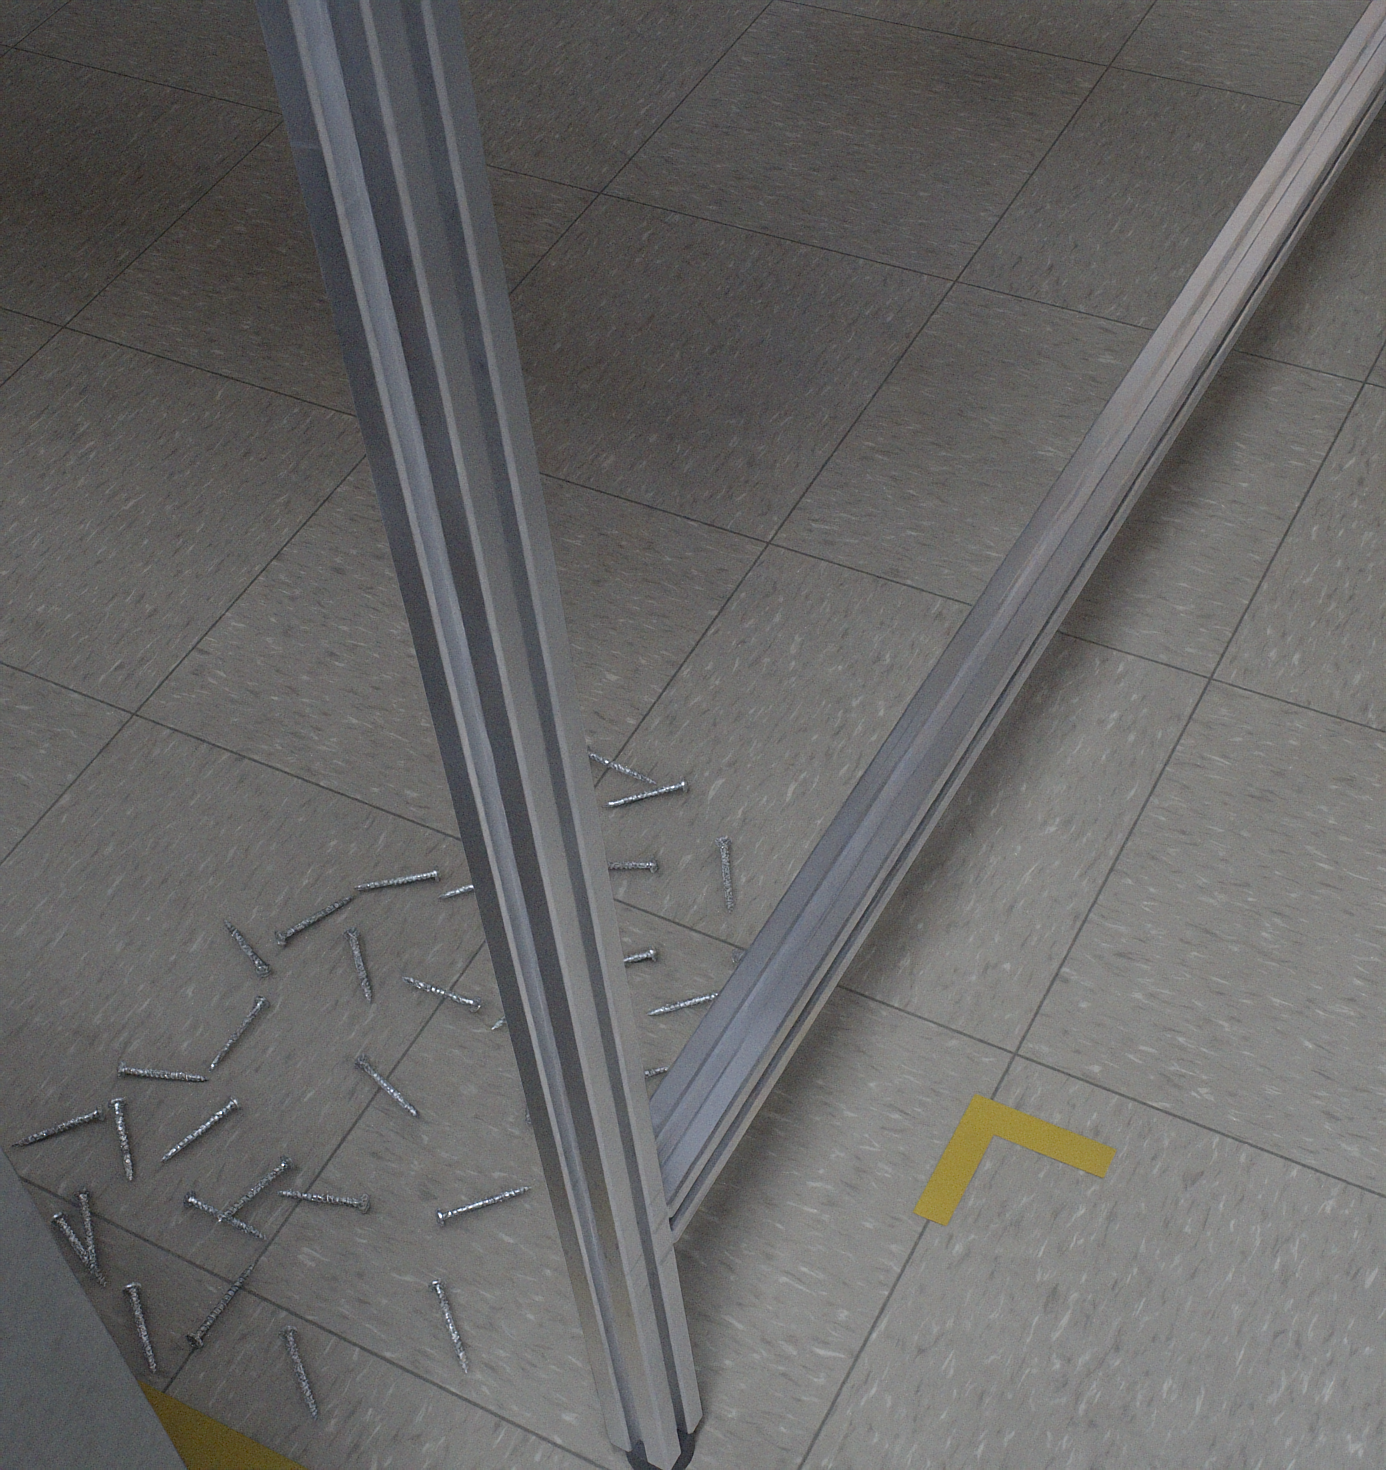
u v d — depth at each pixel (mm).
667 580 1512
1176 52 1864
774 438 1596
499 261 592
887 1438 1103
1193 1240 1157
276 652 1503
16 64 2029
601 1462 1110
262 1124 1259
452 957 1322
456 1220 1207
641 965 1305
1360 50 1465
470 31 1991
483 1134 1240
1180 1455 1084
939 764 1099
